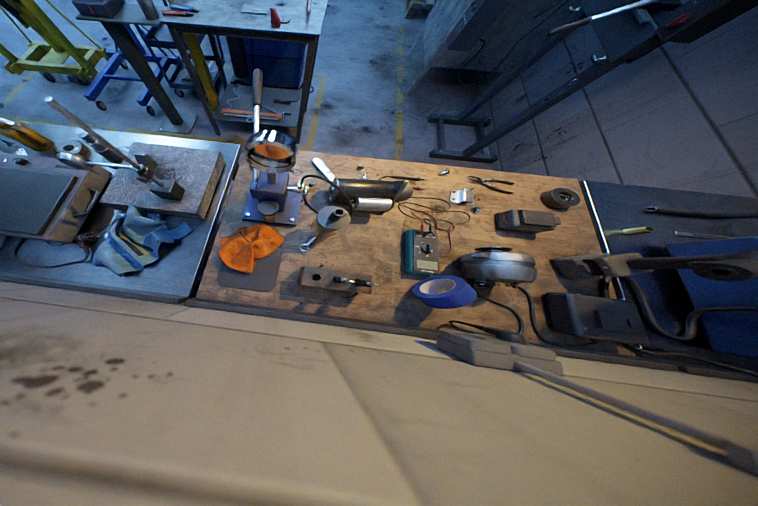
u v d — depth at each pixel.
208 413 0.138
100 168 0.576
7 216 0.489
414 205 0.601
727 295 0.459
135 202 0.527
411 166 0.647
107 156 0.598
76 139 0.677
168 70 2.096
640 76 1.022
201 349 0.239
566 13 1.293
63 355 0.188
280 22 0.958
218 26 0.974
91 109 1.911
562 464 0.132
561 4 1.258
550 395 0.234
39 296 0.384
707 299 0.479
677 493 0.121
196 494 0.091
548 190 0.620
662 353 0.461
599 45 1.200
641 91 1.009
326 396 0.175
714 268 0.308
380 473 0.110
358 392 0.191
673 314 0.504
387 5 2.511
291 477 0.101
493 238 0.568
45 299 0.369
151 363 0.193
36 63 1.836
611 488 0.119
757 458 0.144
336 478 0.104
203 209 0.555
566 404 0.217
